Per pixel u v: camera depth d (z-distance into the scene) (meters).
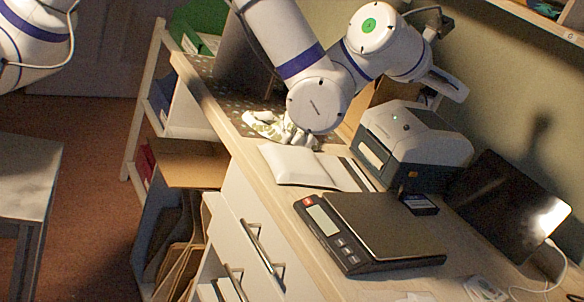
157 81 2.411
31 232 1.106
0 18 1.126
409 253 1.077
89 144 2.815
